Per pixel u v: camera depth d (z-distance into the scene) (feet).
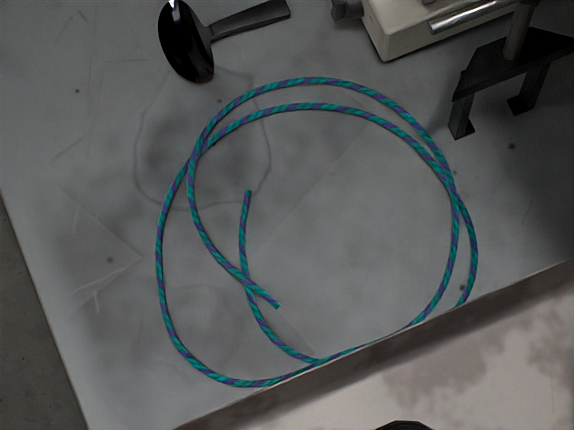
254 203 3.201
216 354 3.082
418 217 3.179
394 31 3.129
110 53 3.340
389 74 3.303
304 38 3.340
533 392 3.027
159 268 3.131
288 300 3.120
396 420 2.910
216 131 3.264
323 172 3.223
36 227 3.194
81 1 3.390
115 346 3.094
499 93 3.278
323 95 3.288
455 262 3.140
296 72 3.310
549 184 3.198
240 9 3.371
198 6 3.377
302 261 3.151
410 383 3.042
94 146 3.259
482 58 2.893
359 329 3.093
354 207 3.191
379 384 3.043
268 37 3.344
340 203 3.196
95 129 3.273
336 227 3.176
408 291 3.120
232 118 3.274
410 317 3.099
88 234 3.185
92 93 3.305
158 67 3.324
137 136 3.265
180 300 3.127
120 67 3.326
